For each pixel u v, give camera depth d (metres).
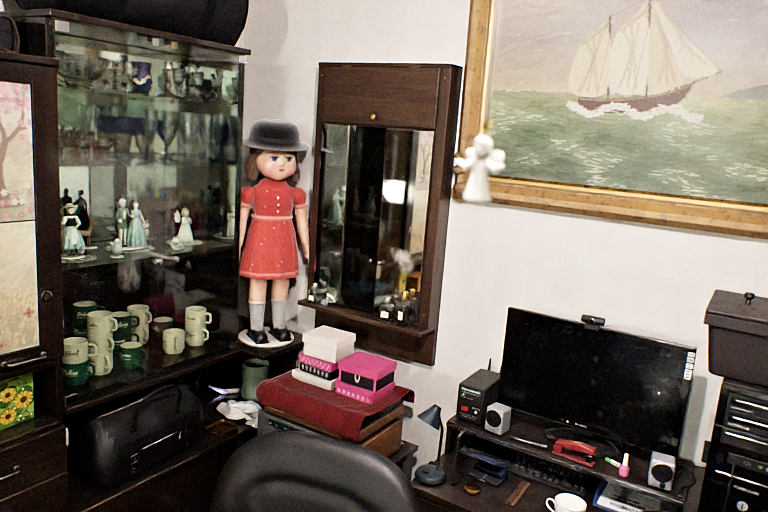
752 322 1.496
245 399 2.849
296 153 2.598
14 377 1.863
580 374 1.997
